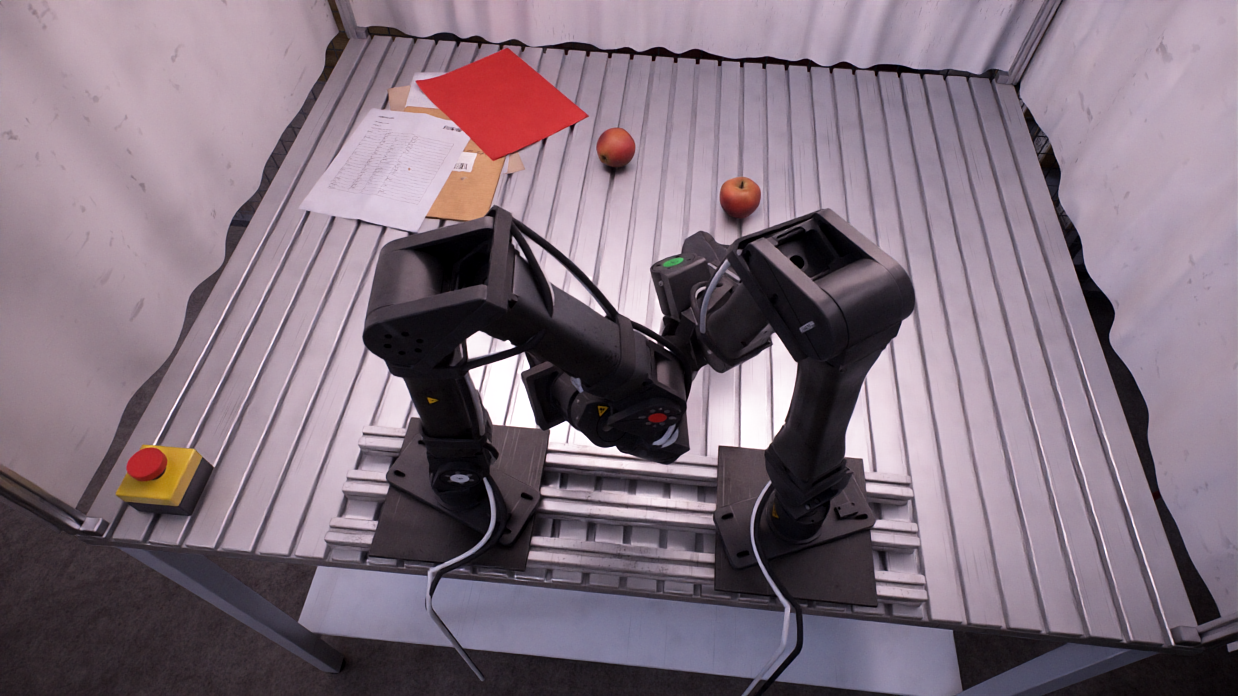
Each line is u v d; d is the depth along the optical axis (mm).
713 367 852
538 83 1436
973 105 1437
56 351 886
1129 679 1673
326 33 1485
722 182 1283
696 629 1495
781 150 1334
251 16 1203
